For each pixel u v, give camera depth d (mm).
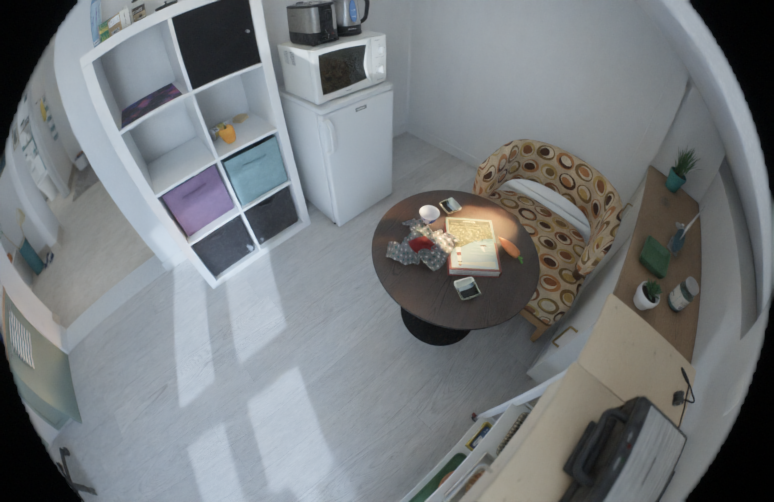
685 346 592
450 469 940
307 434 1161
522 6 1284
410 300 989
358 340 1460
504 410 875
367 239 1880
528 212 1421
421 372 1351
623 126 1271
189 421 1143
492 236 1112
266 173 1500
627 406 391
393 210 1260
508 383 1292
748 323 323
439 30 1812
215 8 790
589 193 1256
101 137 975
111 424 1030
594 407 465
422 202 1291
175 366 1321
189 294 1615
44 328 1037
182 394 1228
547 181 1437
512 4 1318
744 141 189
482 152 2230
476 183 1304
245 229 1776
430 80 2173
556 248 1273
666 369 482
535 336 1372
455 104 2145
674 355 499
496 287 1014
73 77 653
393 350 1425
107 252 1834
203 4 741
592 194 1238
